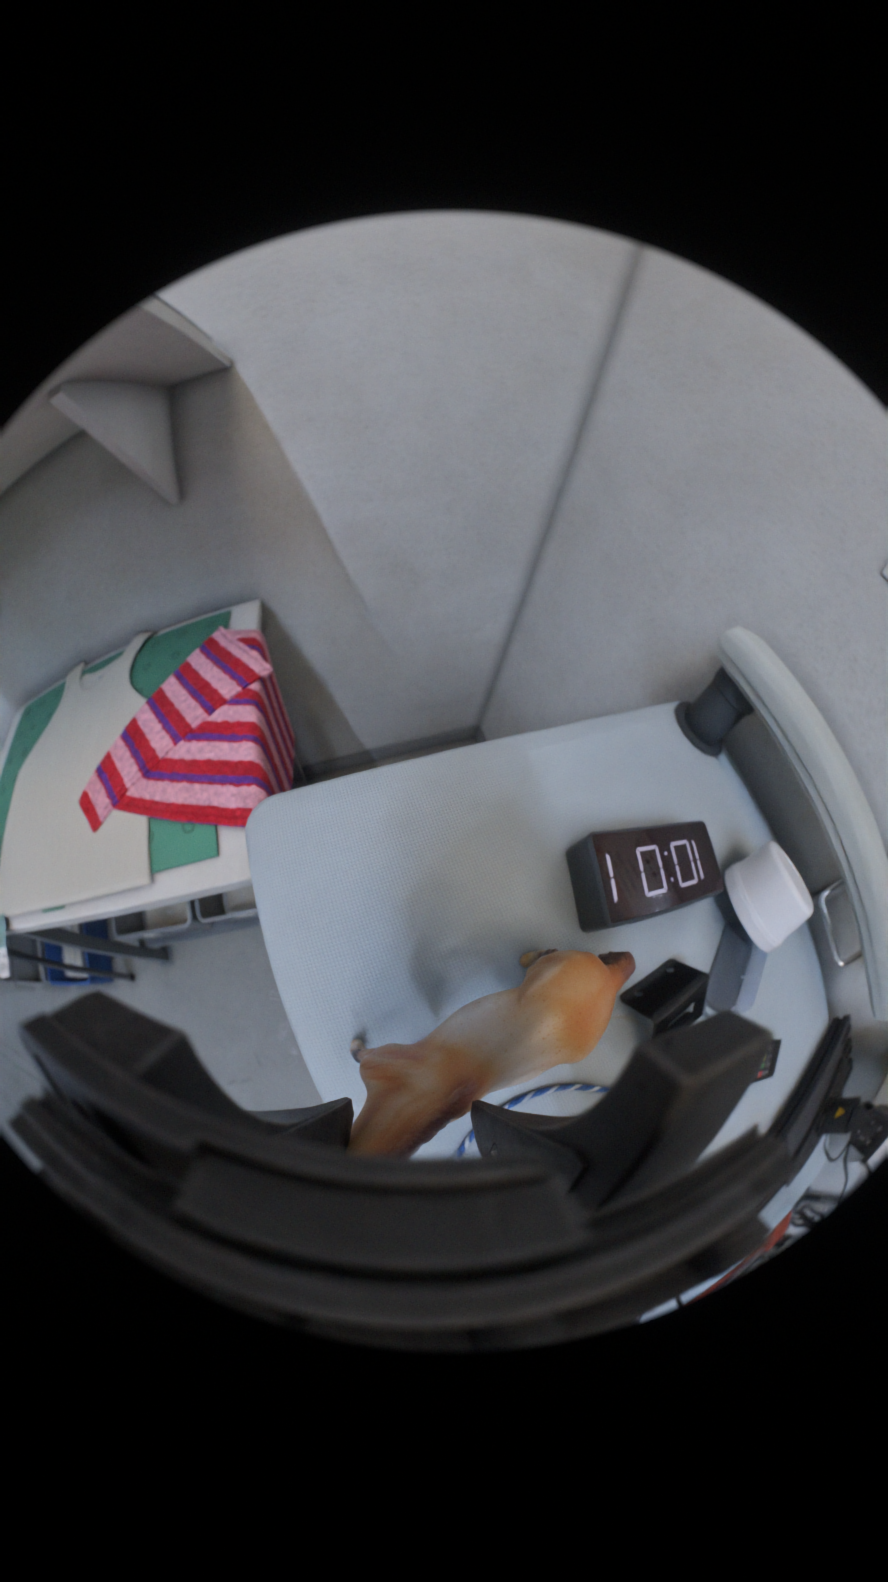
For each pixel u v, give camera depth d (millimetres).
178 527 357
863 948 146
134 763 337
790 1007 217
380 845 268
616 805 326
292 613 665
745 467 204
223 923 814
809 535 179
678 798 347
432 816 288
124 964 722
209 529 400
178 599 482
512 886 268
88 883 247
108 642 441
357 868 255
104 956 671
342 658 850
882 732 173
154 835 310
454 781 309
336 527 528
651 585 495
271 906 228
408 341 200
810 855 316
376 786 294
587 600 665
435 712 1231
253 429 271
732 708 338
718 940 262
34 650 291
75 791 296
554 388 325
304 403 267
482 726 1389
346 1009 200
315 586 632
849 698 218
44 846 238
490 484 540
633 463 381
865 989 158
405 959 227
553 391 333
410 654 937
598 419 372
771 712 267
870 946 134
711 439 218
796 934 273
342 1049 183
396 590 729
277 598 613
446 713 1262
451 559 700
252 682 447
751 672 278
